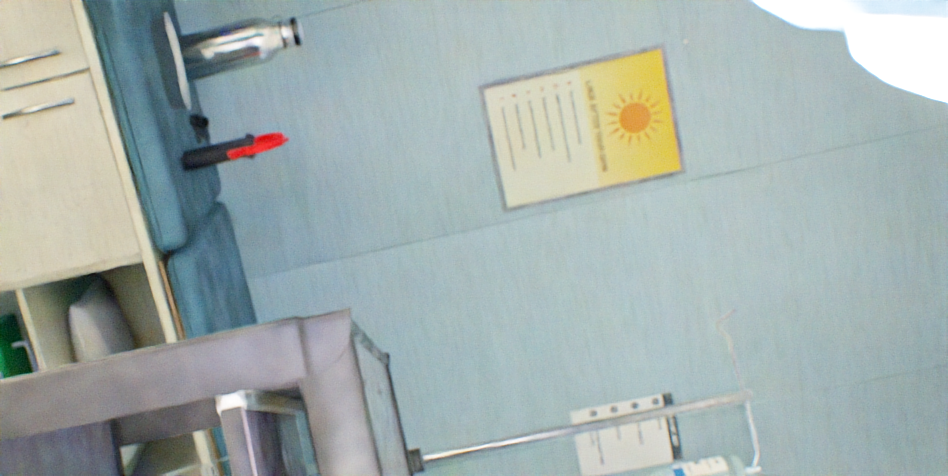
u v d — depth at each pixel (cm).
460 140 272.0
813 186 269.8
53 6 208.8
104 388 95.6
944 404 281.1
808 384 281.8
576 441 288.9
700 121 267.6
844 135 266.5
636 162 270.2
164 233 216.7
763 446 286.5
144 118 211.8
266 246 281.2
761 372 281.8
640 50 263.3
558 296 280.0
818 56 262.5
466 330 283.5
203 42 235.2
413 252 279.4
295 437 114.5
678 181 271.4
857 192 269.6
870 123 265.5
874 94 263.8
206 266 229.5
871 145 266.7
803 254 274.0
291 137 274.2
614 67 265.1
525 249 277.6
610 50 264.9
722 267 275.9
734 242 274.2
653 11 262.2
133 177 216.3
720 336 280.1
